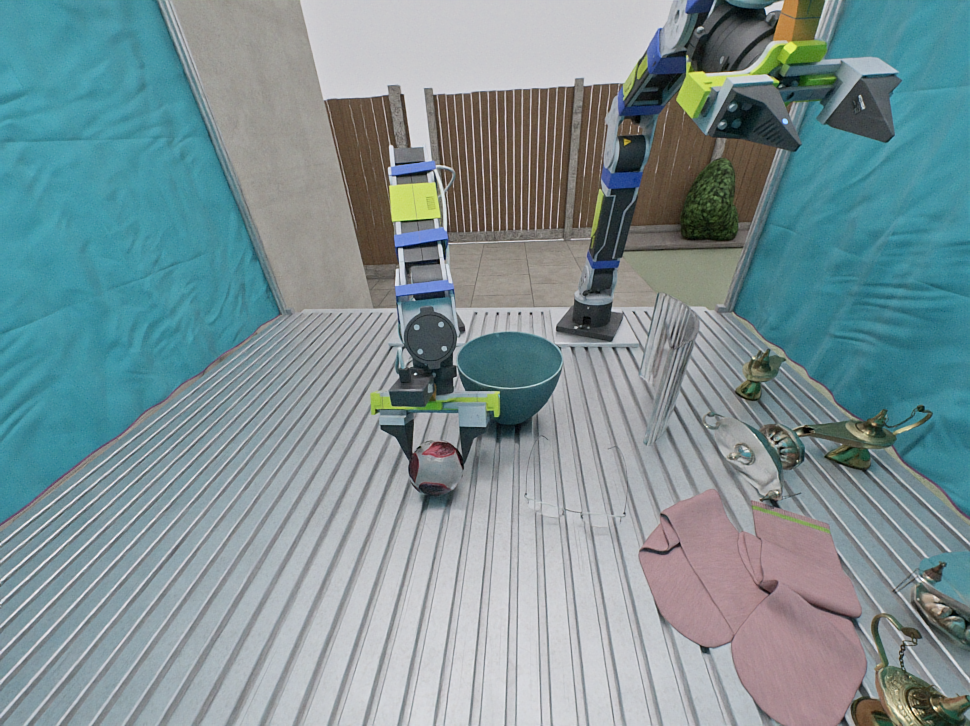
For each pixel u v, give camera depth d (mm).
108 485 566
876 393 578
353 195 3688
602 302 844
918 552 424
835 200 656
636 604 390
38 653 376
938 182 495
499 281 3908
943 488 484
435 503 511
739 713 313
